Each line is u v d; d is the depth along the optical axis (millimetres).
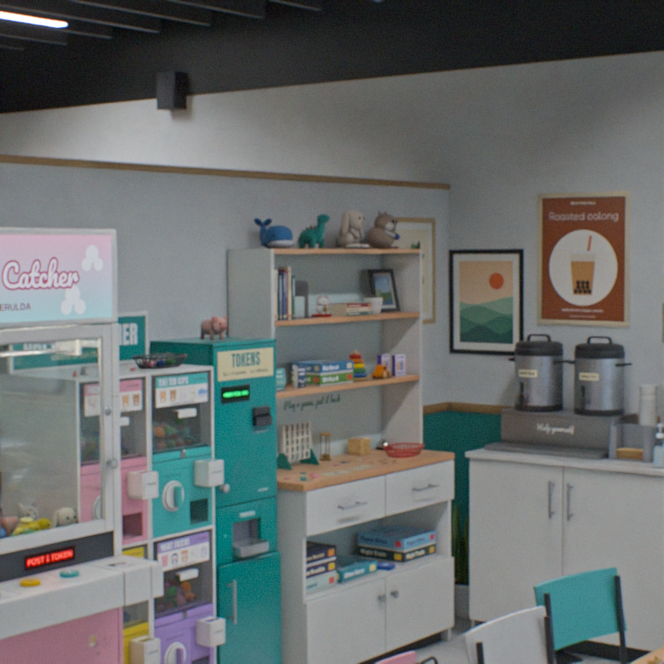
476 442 7382
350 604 6110
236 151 8285
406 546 6572
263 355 5697
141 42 8709
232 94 8284
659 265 6725
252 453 5662
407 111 7550
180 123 8543
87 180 5417
